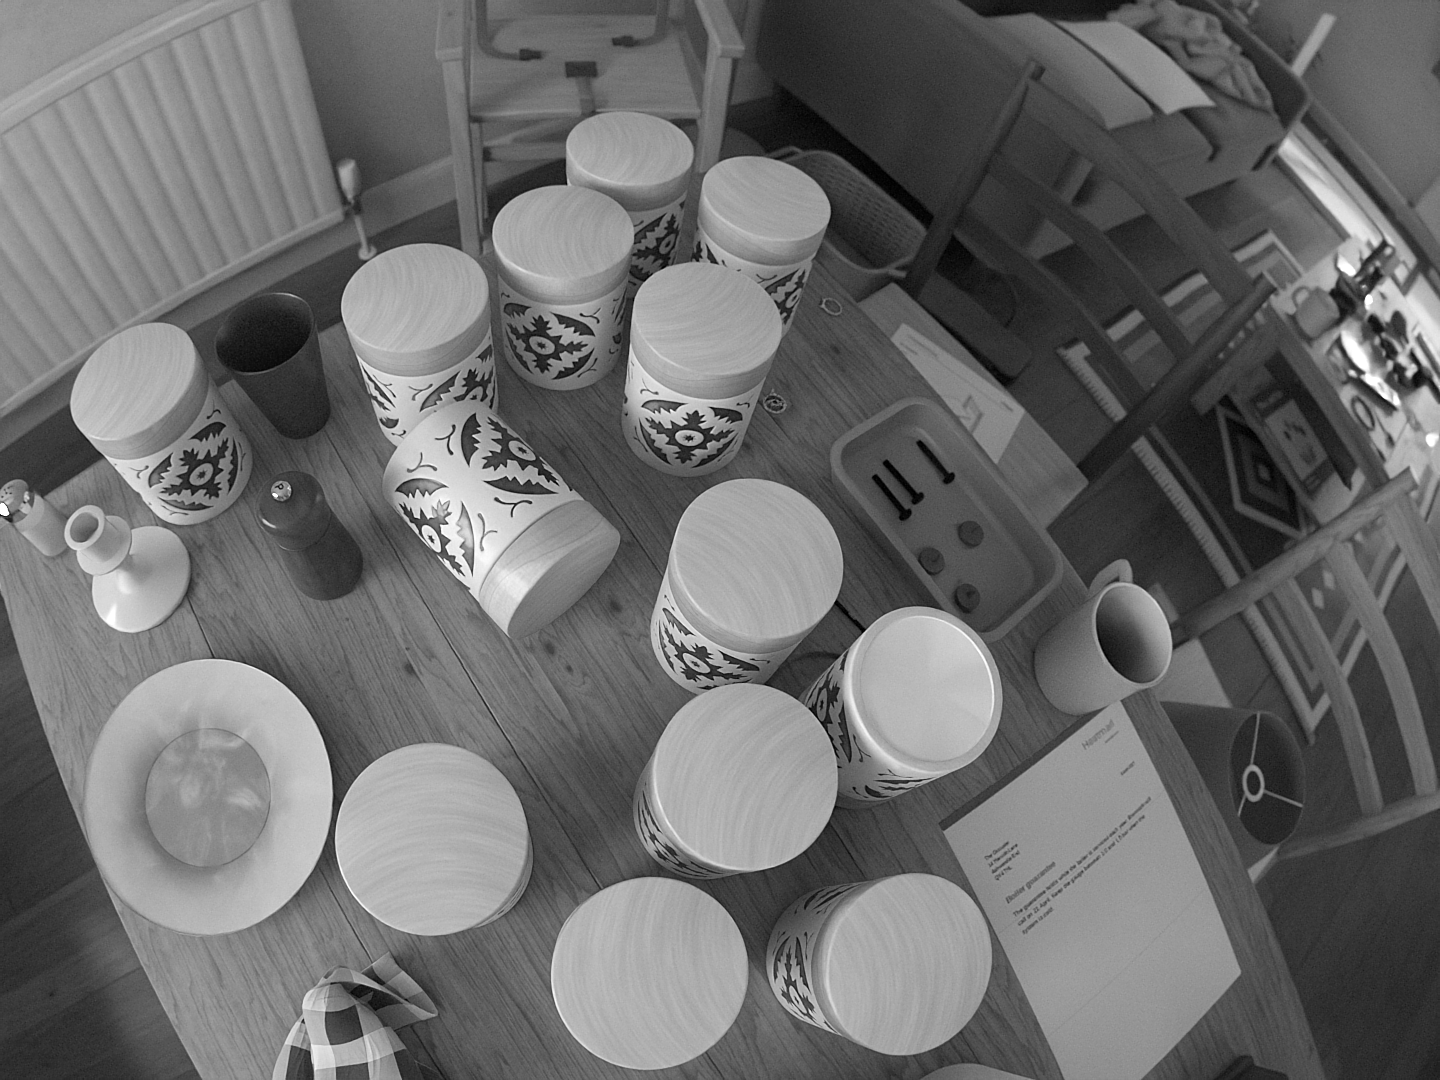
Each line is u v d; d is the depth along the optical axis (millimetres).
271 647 608
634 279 682
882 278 1478
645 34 1122
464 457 543
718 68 957
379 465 654
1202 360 731
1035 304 1655
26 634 611
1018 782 576
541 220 560
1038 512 961
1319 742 1331
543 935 547
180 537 636
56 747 582
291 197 1392
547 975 539
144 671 602
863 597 621
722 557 478
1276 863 1255
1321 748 1327
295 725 573
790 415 670
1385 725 1338
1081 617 534
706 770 441
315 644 609
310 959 540
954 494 647
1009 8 1632
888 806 573
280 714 576
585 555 548
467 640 610
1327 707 1345
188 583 621
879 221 1573
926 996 402
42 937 1231
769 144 1793
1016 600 616
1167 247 1769
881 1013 400
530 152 1519
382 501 644
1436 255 1998
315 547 545
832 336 697
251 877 544
